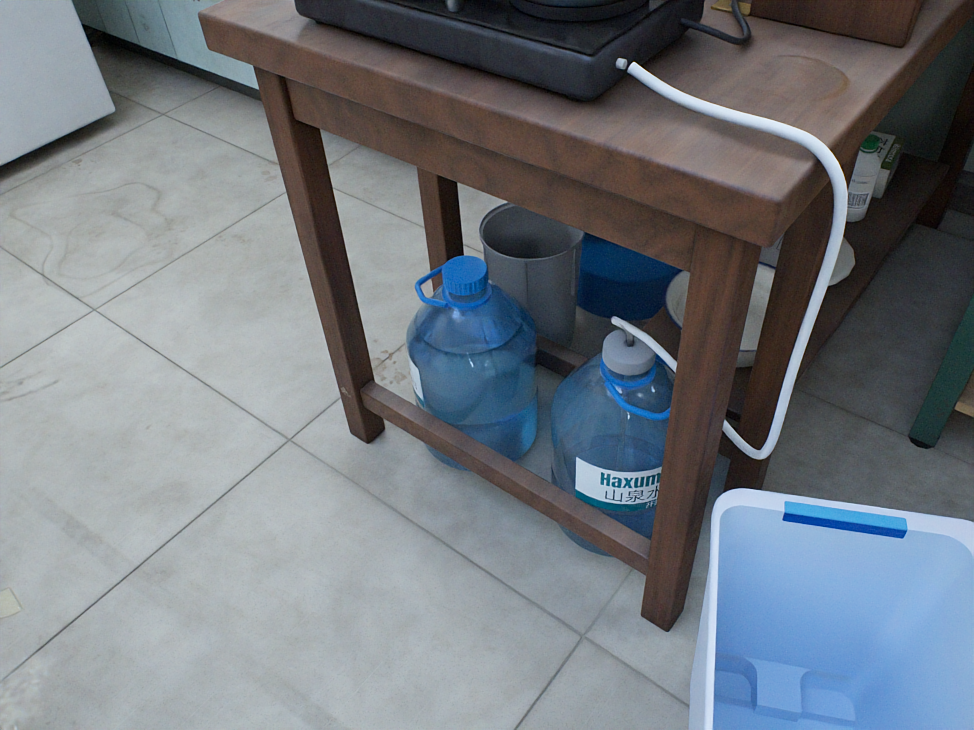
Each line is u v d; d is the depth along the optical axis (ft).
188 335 5.301
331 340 4.069
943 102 5.440
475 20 2.362
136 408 4.856
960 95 5.351
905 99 5.579
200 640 3.768
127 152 7.069
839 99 2.246
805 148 2.076
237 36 2.898
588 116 2.256
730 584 3.112
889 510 2.760
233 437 4.649
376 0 2.553
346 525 4.177
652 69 2.438
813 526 2.798
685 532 3.117
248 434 4.659
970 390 4.069
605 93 2.346
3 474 4.548
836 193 2.050
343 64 2.623
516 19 2.350
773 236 1.996
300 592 3.916
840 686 3.393
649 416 3.317
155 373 5.063
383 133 2.902
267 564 4.038
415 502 4.255
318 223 3.541
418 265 5.695
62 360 5.197
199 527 4.219
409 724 3.442
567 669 3.572
